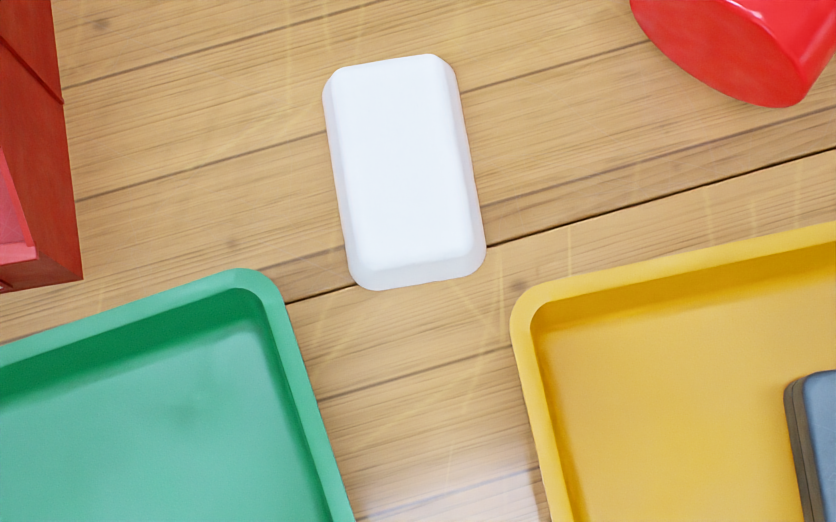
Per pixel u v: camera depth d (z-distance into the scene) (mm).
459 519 534
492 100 569
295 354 504
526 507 535
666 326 543
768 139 562
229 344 547
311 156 566
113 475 538
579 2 576
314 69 573
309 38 576
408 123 543
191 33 578
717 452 533
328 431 543
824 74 567
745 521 527
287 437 539
